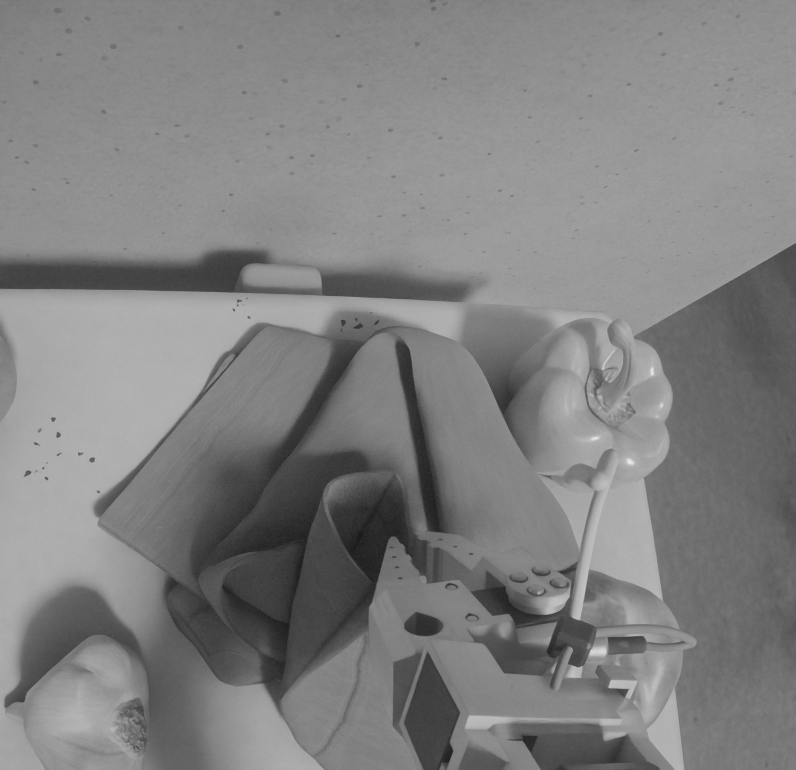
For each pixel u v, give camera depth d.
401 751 0.303
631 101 0.360
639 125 0.383
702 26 0.303
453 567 0.276
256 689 0.310
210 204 0.409
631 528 0.418
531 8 0.287
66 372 0.312
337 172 0.398
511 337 0.419
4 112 0.294
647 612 0.319
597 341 0.353
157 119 0.325
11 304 0.309
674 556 1.514
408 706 0.199
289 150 0.370
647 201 0.473
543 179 0.432
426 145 0.383
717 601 1.533
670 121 0.381
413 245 0.500
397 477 0.303
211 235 0.445
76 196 0.374
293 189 0.408
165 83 0.301
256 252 0.477
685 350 1.697
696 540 1.552
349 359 0.356
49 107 0.299
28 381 0.304
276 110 0.335
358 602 0.259
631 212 0.487
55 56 0.269
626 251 0.550
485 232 0.494
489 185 0.433
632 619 0.312
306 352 0.349
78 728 0.234
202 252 0.465
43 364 0.308
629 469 0.340
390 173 0.406
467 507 0.317
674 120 0.380
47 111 0.301
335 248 0.489
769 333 1.863
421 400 0.328
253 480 0.327
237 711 0.303
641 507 0.426
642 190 0.457
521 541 0.323
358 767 0.302
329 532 0.272
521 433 0.354
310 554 0.279
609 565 0.405
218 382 0.335
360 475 0.301
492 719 0.167
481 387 0.354
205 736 0.294
